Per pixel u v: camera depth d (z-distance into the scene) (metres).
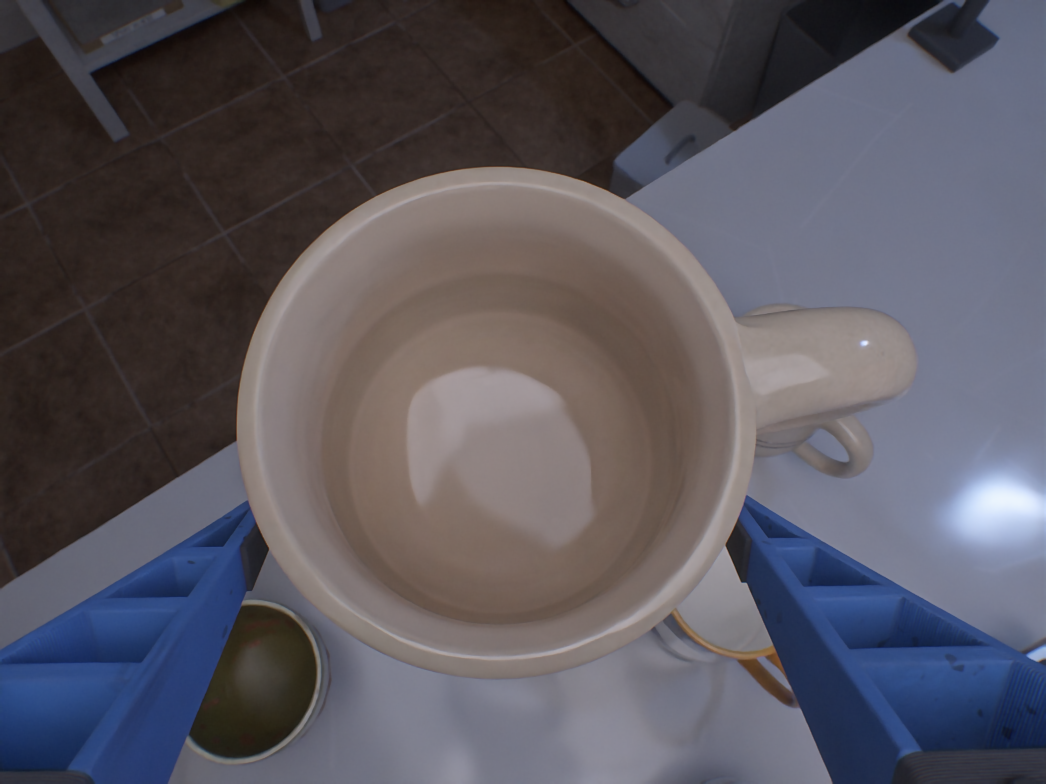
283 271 1.647
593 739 0.479
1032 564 0.525
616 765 0.473
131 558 0.519
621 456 0.203
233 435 1.500
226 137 1.788
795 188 0.648
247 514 0.129
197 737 0.418
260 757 0.405
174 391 1.534
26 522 1.426
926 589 0.518
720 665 0.497
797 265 0.618
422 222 0.134
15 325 1.588
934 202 0.644
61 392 1.530
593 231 0.134
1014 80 0.700
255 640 0.484
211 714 0.451
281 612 0.449
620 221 0.129
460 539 0.201
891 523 0.535
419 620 0.120
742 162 0.658
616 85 1.868
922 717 0.094
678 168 0.655
